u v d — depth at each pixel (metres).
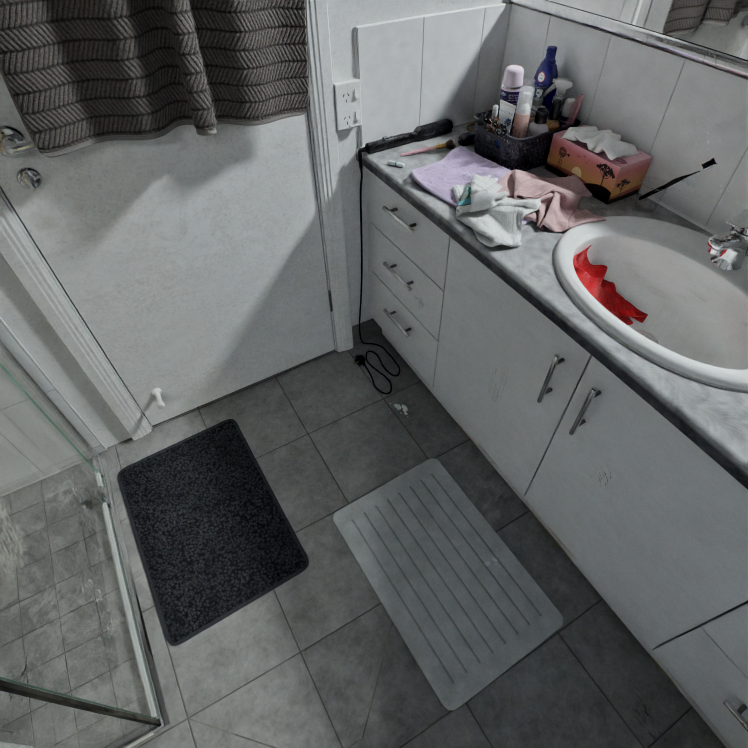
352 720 1.107
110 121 0.956
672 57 0.982
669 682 1.139
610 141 1.082
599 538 1.099
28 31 0.788
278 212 1.363
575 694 1.130
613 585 1.120
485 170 1.210
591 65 1.151
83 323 1.281
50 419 1.305
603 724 1.088
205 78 0.941
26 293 1.151
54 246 1.115
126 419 1.556
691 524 0.834
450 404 1.529
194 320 1.461
